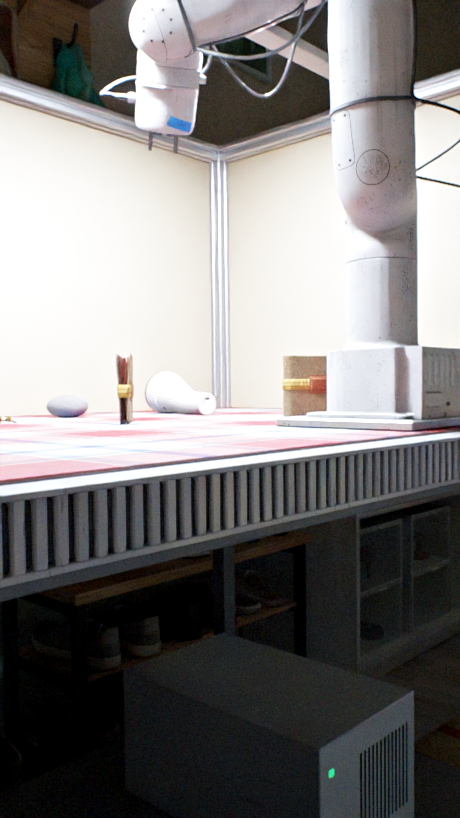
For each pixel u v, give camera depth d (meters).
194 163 1.529
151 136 0.929
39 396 1.268
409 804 1.073
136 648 1.646
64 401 1.128
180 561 1.752
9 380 1.226
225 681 1.119
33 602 1.617
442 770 1.228
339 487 0.551
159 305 1.465
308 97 2.546
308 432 0.727
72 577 0.424
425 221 1.253
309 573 2.136
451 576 2.583
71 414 1.136
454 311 1.223
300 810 0.932
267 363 1.506
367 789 0.989
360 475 0.570
